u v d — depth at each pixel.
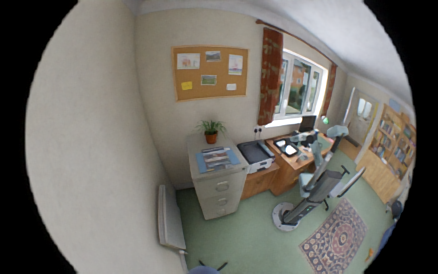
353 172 1.663
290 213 1.049
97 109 0.329
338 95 1.978
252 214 1.412
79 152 0.205
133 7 0.350
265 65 1.028
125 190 0.473
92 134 0.294
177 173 1.583
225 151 1.059
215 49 0.908
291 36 0.972
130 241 0.311
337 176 0.598
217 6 0.645
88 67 0.213
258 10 0.702
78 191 0.155
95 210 0.204
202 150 1.064
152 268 0.314
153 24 0.598
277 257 0.815
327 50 1.132
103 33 0.218
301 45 1.067
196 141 1.209
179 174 1.605
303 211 0.887
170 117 1.144
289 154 1.340
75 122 0.191
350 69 1.366
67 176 0.123
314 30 0.738
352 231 0.597
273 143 1.607
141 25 0.556
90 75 0.242
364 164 1.387
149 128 1.121
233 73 1.089
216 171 0.866
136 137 0.773
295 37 0.904
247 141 1.671
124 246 0.250
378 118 1.006
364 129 2.396
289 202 1.497
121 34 0.390
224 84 1.129
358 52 0.505
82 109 0.227
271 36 0.850
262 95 1.250
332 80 1.458
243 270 0.739
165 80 0.936
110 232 0.223
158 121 1.120
